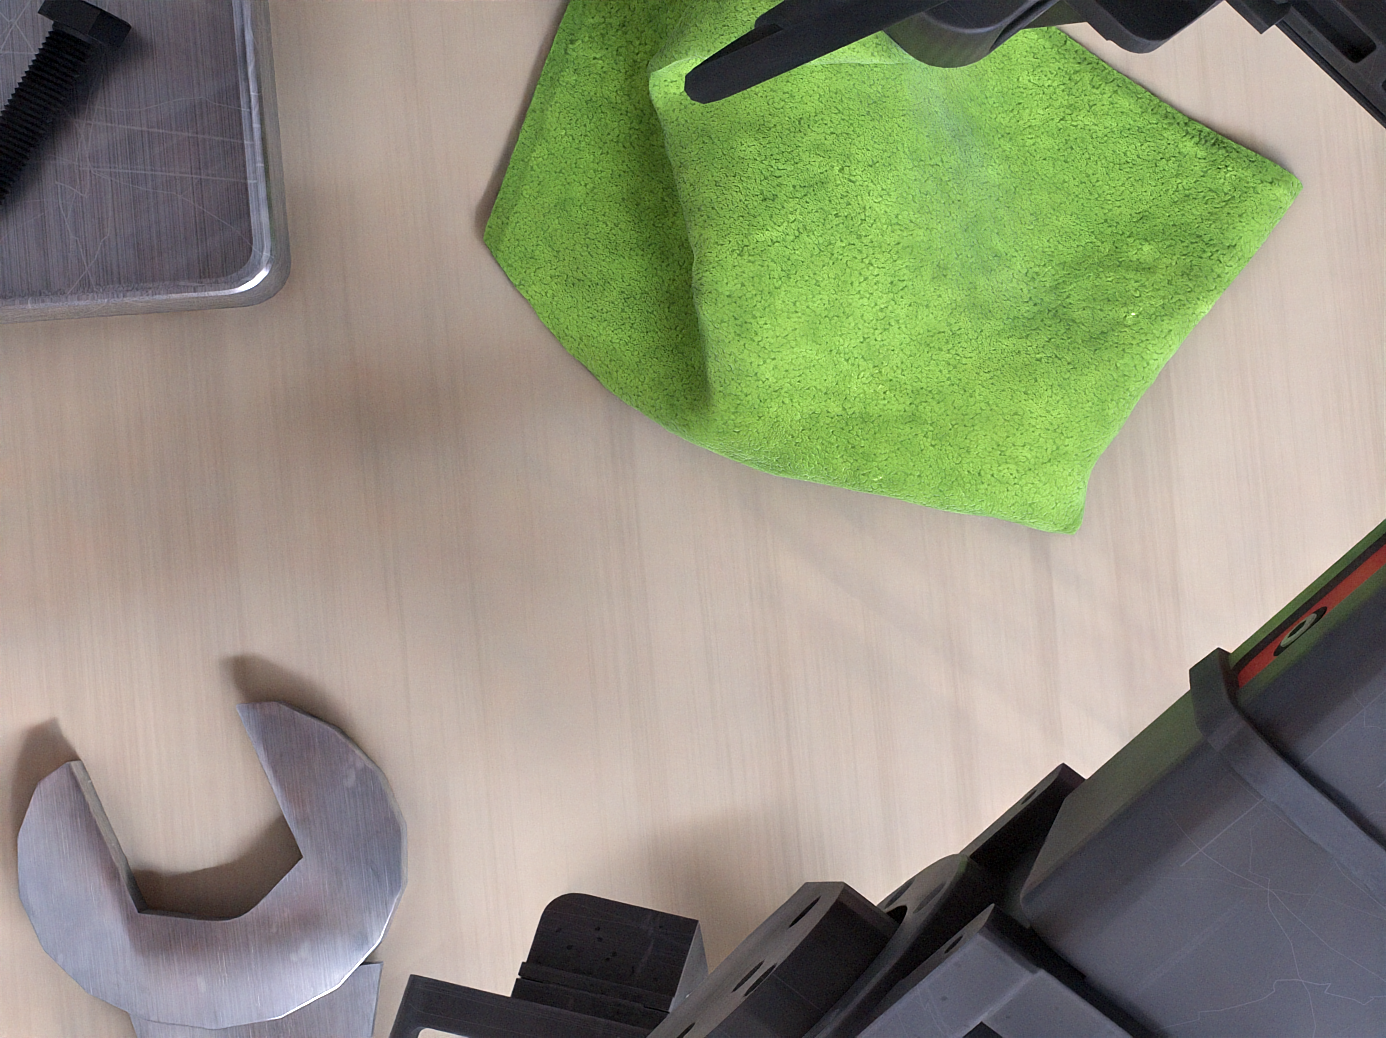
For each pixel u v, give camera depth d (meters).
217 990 0.638
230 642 0.655
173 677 0.654
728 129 0.625
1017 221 0.648
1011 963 0.286
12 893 0.652
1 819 0.653
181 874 0.652
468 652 0.654
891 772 0.652
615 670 0.654
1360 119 0.659
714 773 0.653
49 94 0.645
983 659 0.653
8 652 0.655
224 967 0.639
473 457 0.657
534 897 0.651
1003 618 0.654
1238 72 0.660
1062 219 0.653
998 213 0.646
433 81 0.661
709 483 0.656
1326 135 0.659
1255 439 0.656
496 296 0.658
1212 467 0.655
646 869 0.652
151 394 0.658
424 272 0.659
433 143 0.660
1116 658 0.653
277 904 0.639
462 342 0.658
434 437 0.657
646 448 0.656
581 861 0.652
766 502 0.656
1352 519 0.655
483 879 0.652
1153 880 0.284
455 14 0.662
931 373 0.628
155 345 0.658
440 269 0.659
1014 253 0.644
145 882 0.652
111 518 0.656
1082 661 0.653
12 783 0.653
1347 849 0.274
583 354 0.652
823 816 0.652
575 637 0.654
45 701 0.654
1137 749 0.314
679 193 0.632
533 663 0.654
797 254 0.618
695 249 0.625
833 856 0.651
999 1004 0.287
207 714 0.654
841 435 0.632
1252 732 0.275
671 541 0.655
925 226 0.626
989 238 0.641
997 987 0.287
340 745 0.641
